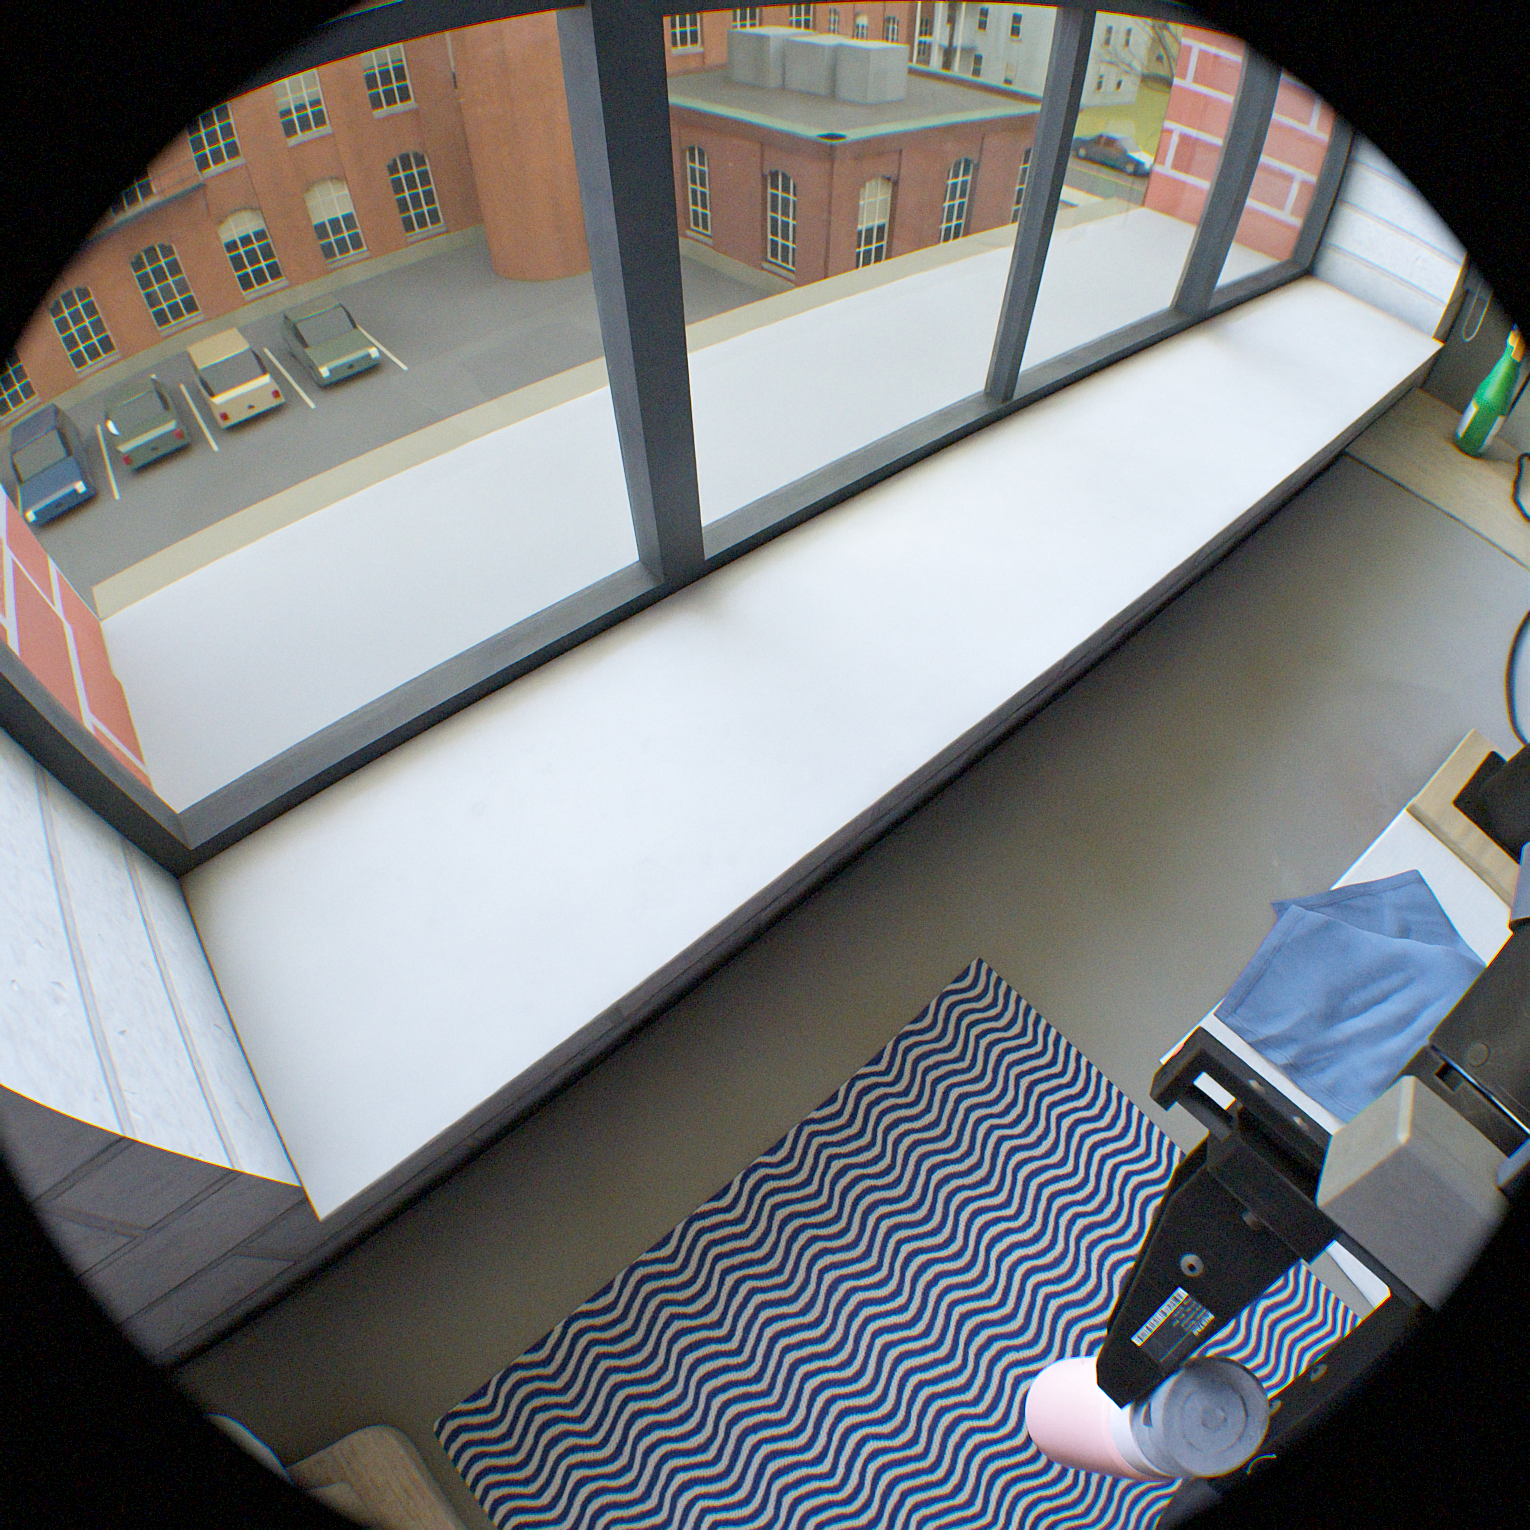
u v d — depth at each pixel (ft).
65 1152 0.651
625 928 1.276
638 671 1.621
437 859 1.352
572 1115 1.385
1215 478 2.071
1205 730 1.924
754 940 1.677
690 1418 1.100
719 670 1.623
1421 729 1.931
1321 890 1.649
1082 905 1.637
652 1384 1.129
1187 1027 1.475
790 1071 1.435
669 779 1.456
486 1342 1.159
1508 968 0.517
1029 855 1.710
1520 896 0.542
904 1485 1.038
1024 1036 1.469
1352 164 2.678
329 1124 1.081
